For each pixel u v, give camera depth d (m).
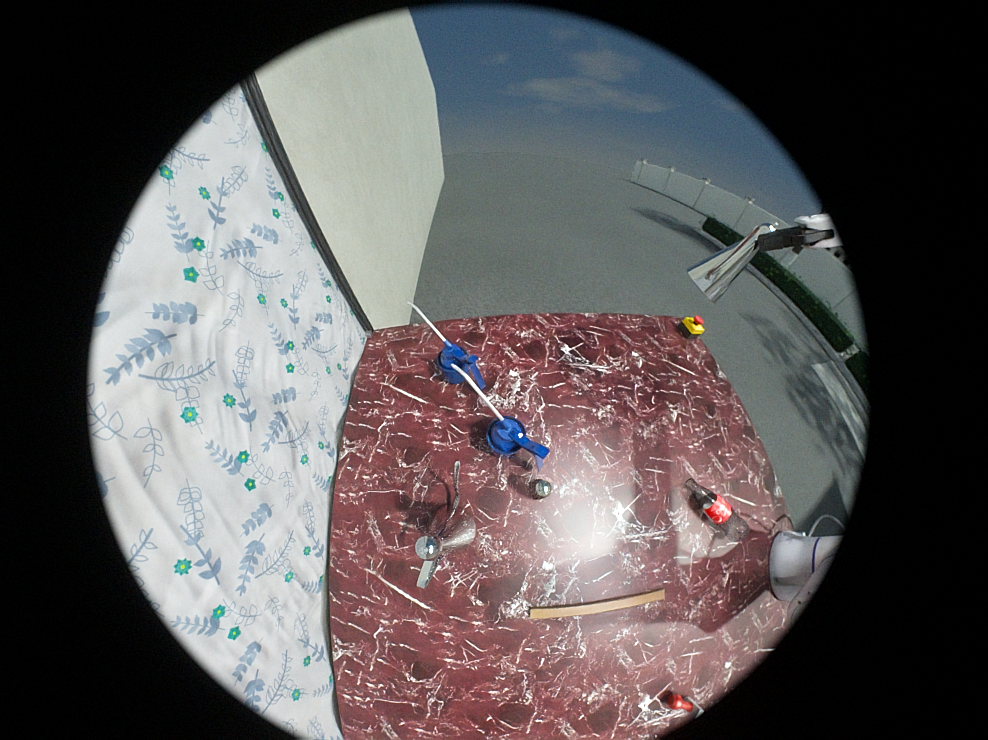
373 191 0.908
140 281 0.072
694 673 0.141
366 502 0.377
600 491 0.378
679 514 0.331
